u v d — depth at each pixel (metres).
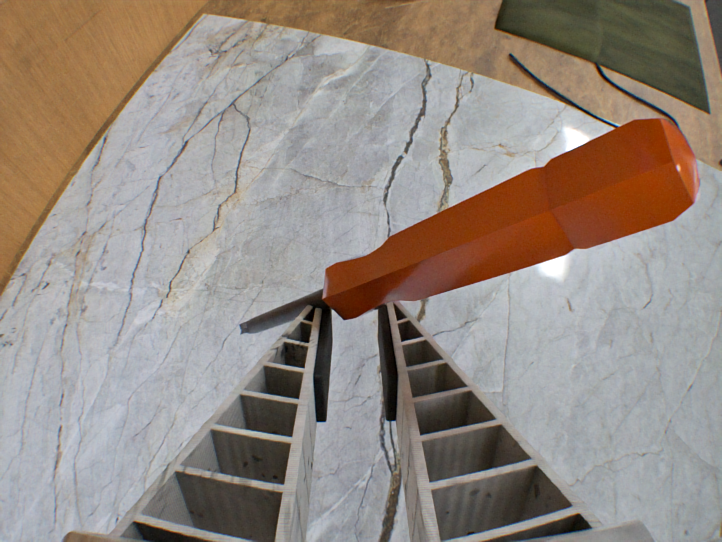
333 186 0.348
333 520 0.254
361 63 0.404
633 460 0.264
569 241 0.054
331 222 0.335
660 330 0.301
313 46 0.415
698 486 0.254
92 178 0.353
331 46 0.415
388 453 0.270
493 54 0.416
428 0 0.451
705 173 0.363
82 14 0.301
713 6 1.764
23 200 0.316
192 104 0.384
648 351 0.295
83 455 0.264
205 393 0.284
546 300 0.311
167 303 0.309
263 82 0.394
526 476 0.056
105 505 0.252
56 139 0.330
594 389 0.285
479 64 0.409
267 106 0.382
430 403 0.071
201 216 0.337
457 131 0.372
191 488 0.056
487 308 0.309
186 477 0.055
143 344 0.297
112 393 0.282
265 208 0.340
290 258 0.323
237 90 0.391
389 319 0.099
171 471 0.055
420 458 0.058
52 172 0.339
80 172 0.356
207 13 0.443
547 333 0.301
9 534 0.238
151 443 0.270
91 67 0.336
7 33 0.245
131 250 0.325
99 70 0.347
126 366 0.290
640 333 0.301
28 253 0.324
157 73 0.403
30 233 0.333
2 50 0.247
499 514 0.058
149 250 0.325
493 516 0.058
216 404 0.281
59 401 0.278
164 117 0.379
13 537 0.238
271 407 0.072
